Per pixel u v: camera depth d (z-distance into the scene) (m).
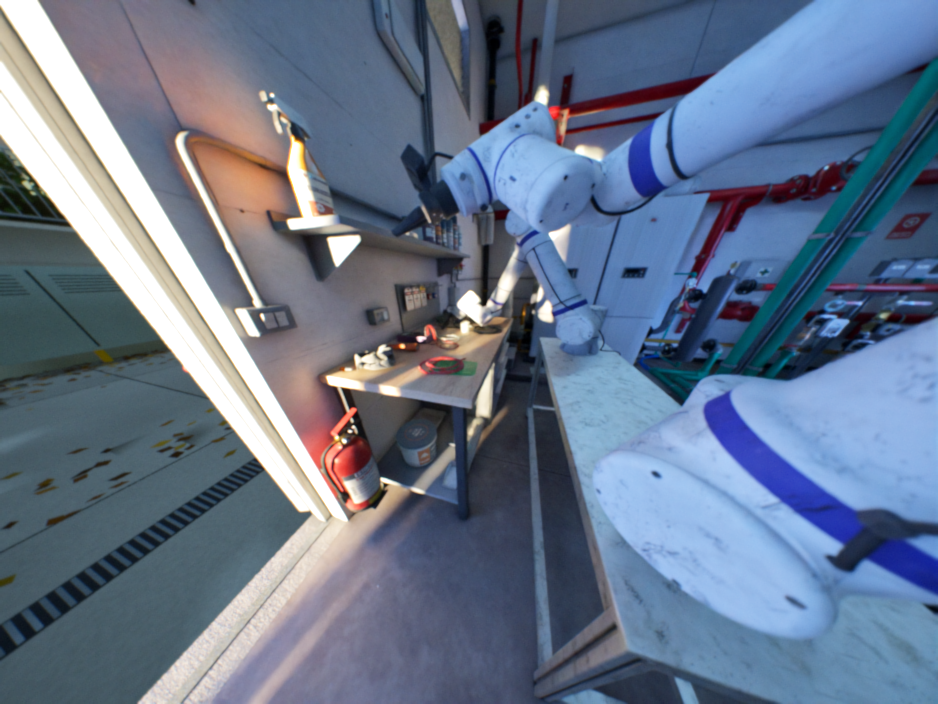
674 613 0.259
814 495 0.127
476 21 1.636
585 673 0.326
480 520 1.006
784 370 2.525
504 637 0.681
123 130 0.355
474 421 1.405
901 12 0.148
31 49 0.320
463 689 0.596
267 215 0.555
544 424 1.648
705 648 0.235
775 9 1.553
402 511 1.047
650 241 1.745
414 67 0.951
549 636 0.608
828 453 0.126
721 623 0.251
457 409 0.658
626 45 1.807
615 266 1.893
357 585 0.798
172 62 0.390
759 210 2.025
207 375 0.644
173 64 0.391
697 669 0.222
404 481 1.032
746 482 0.153
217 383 0.664
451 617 0.721
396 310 1.150
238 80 0.472
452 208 0.392
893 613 0.258
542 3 1.633
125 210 0.416
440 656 0.648
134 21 0.351
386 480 1.045
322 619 0.719
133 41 0.353
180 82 0.401
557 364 0.981
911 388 0.110
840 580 0.131
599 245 1.855
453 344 1.077
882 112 1.620
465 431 0.718
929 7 0.143
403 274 1.167
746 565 0.154
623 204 0.341
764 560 0.145
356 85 0.747
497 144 0.327
